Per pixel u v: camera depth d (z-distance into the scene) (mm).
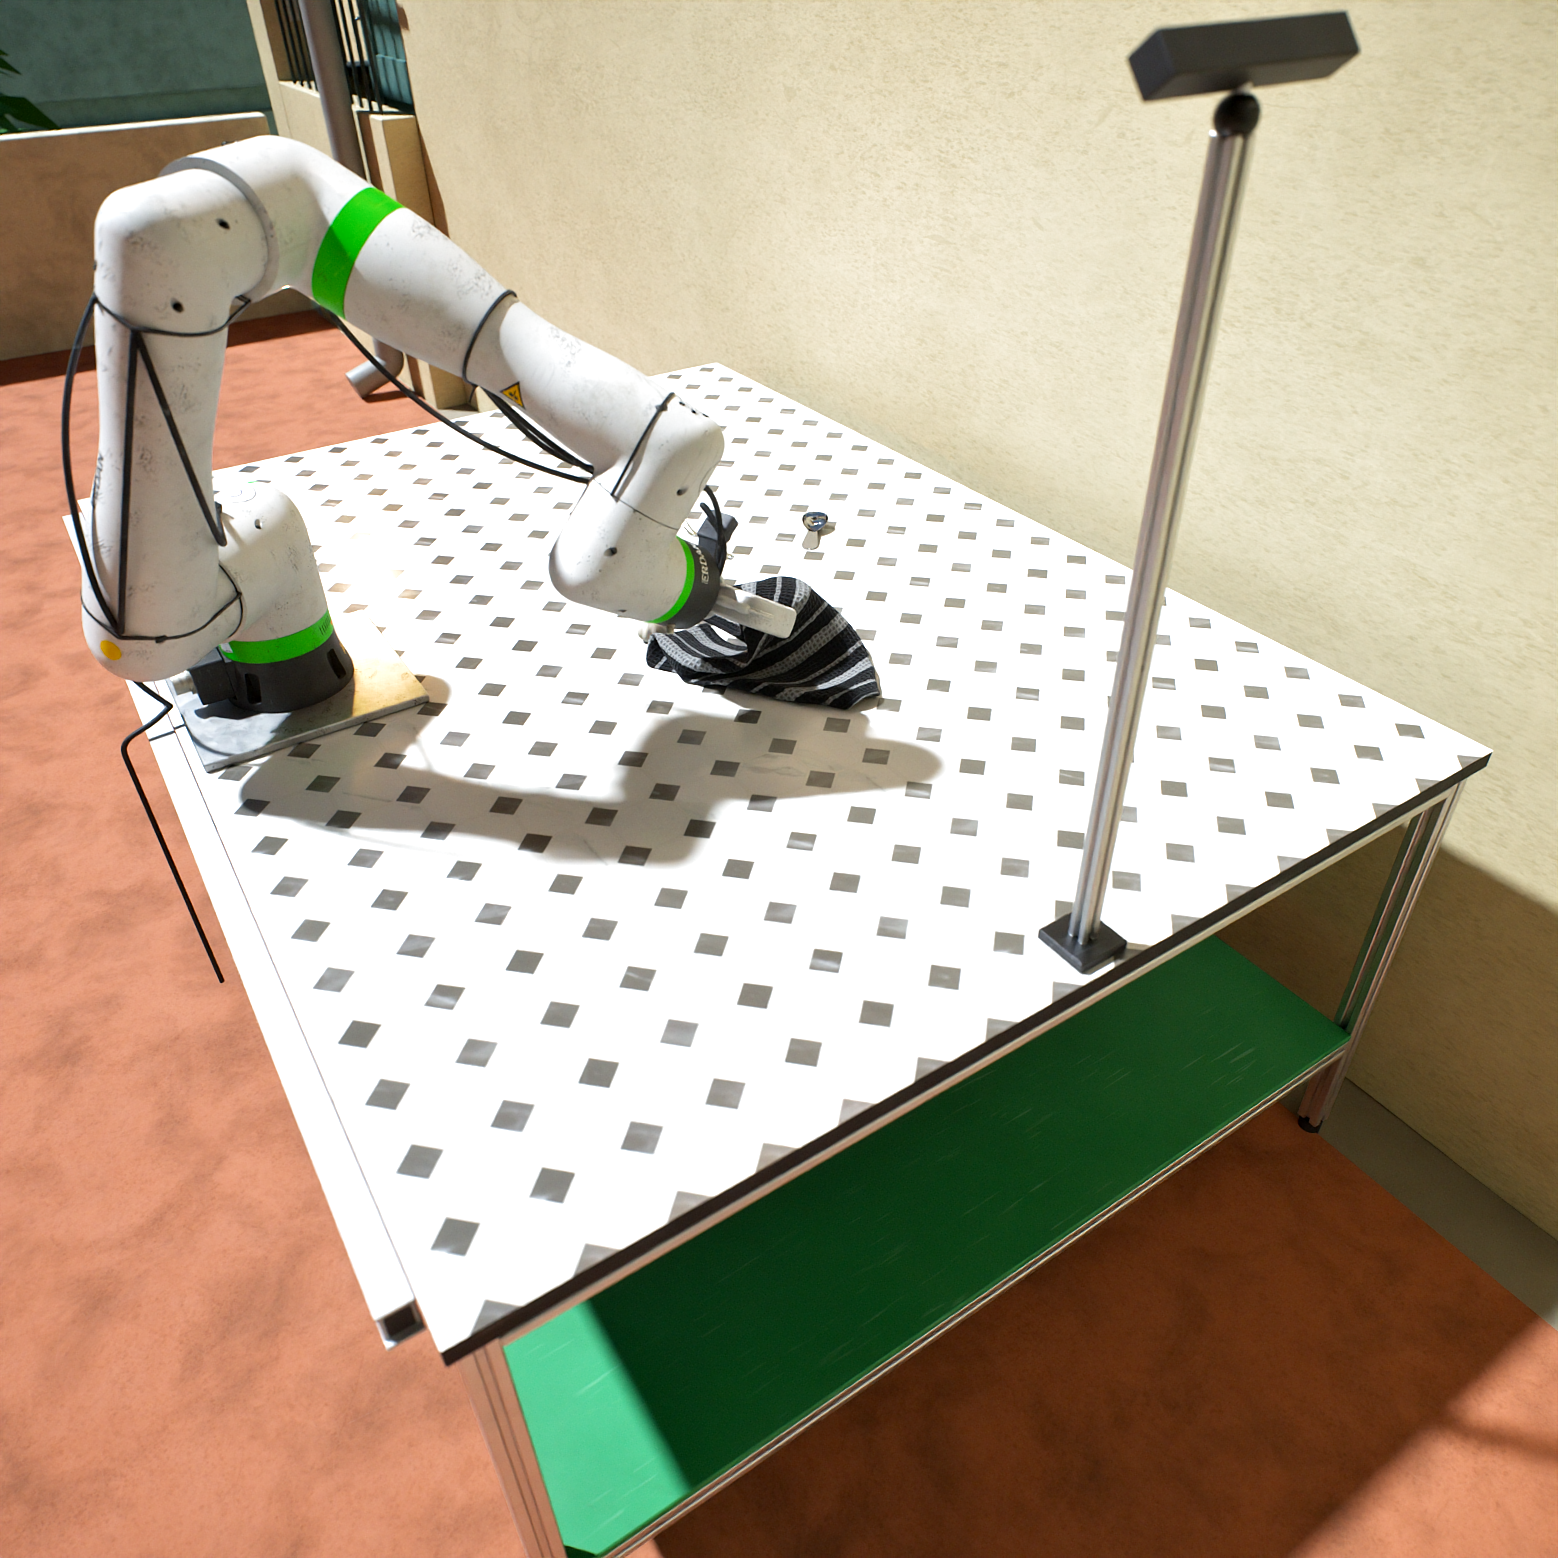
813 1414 1255
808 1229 1412
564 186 3153
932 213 1999
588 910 1173
